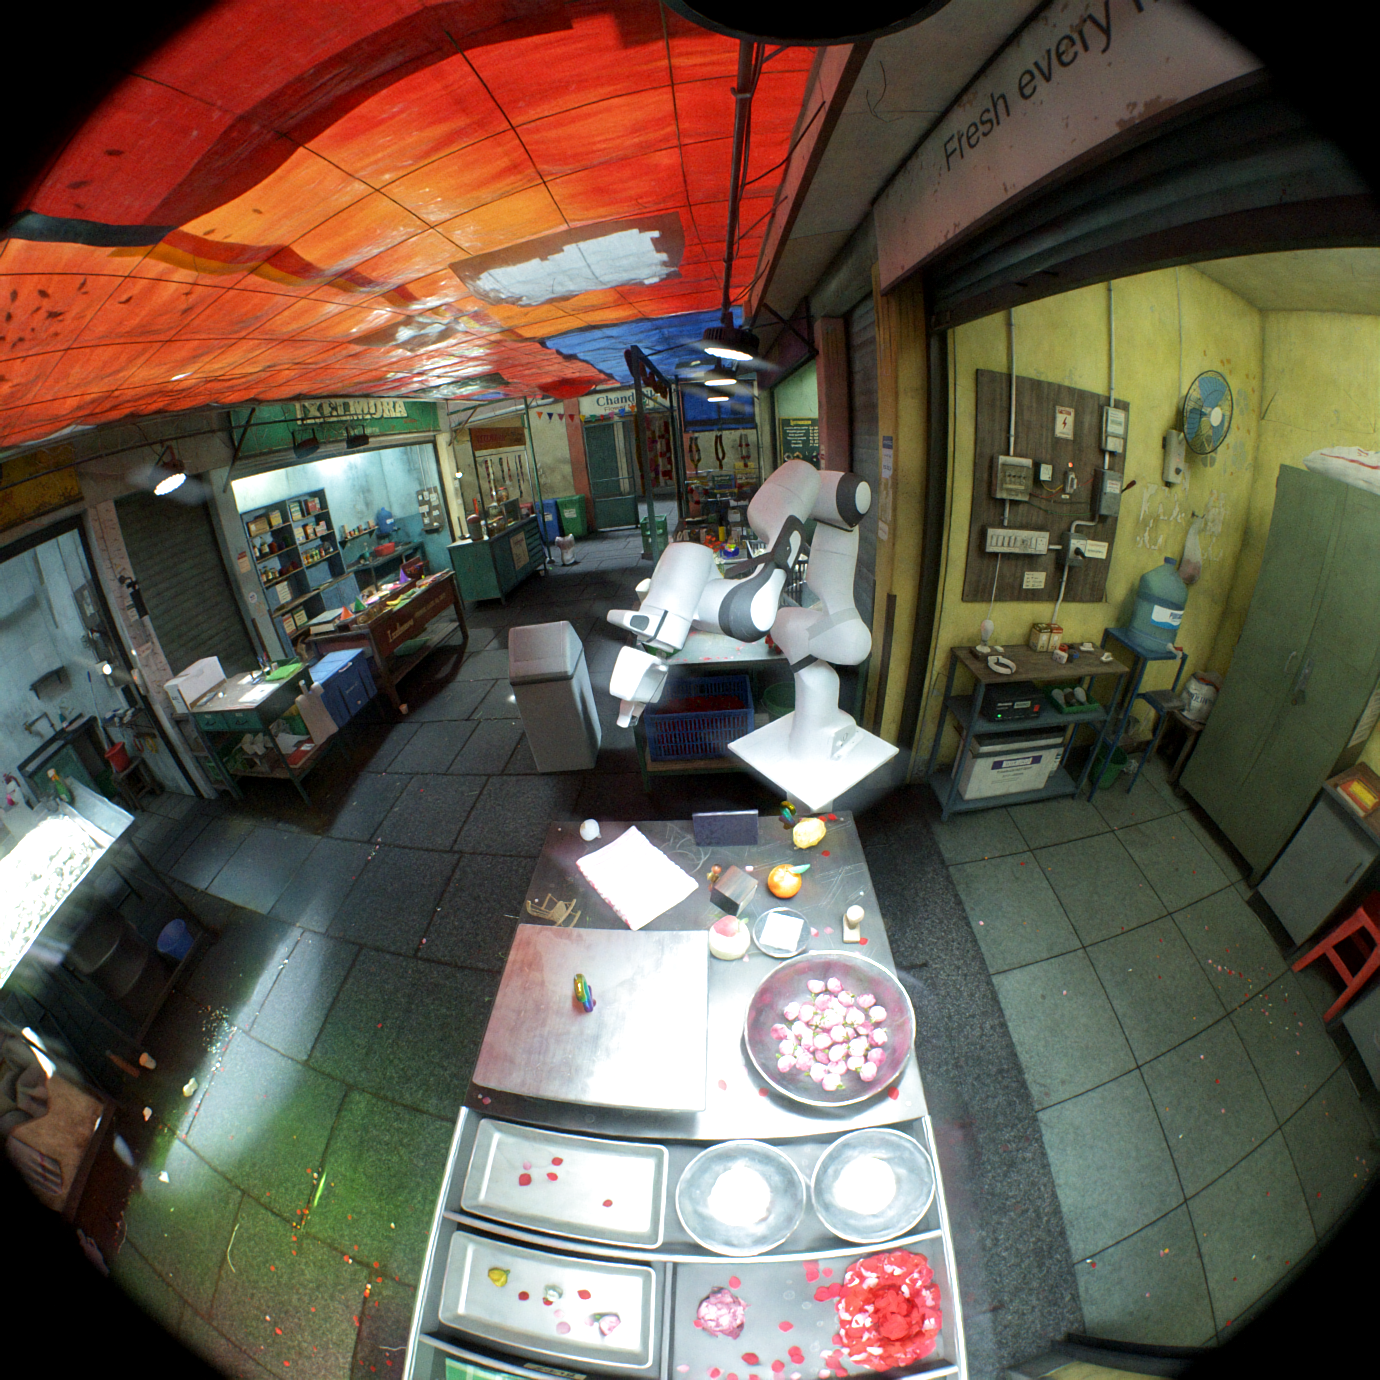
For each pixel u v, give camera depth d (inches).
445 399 190.36
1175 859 59.92
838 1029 23.60
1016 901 63.42
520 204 38.67
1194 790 66.41
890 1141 18.32
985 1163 31.08
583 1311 10.72
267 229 21.06
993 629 68.77
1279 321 29.36
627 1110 21.50
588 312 97.59
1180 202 9.63
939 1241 12.24
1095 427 54.33
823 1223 14.09
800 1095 20.05
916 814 84.44
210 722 83.02
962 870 71.30
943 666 78.19
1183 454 51.96
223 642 108.74
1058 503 61.69
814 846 39.84
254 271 27.46
